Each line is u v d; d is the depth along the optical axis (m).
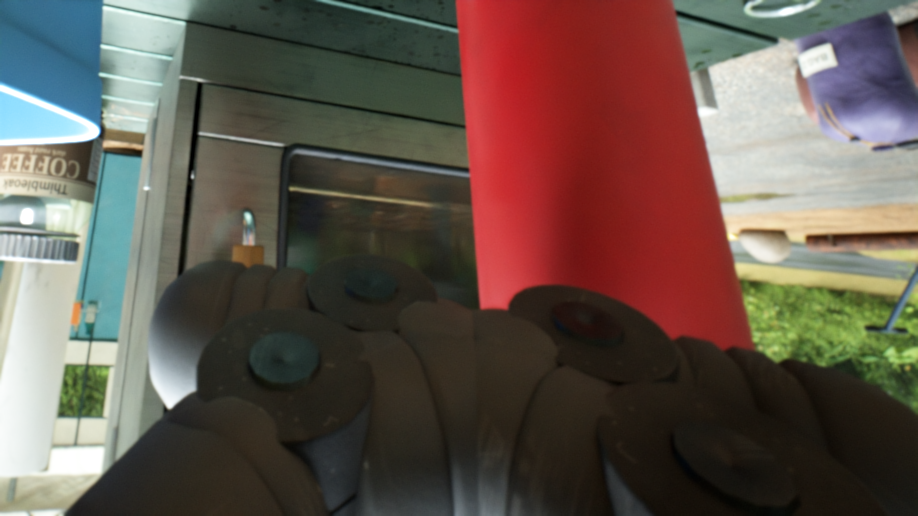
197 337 0.063
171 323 0.064
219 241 0.293
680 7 0.280
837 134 1.748
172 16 0.332
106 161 4.657
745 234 7.069
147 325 0.292
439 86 0.383
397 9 0.303
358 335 0.056
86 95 0.114
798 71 2.216
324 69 0.358
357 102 0.358
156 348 0.065
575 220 0.111
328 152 0.327
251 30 0.343
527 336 0.054
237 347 0.053
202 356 0.052
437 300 0.062
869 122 1.658
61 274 0.950
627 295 0.103
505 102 0.129
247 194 0.306
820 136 3.195
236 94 0.323
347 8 0.306
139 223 0.468
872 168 3.803
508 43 0.132
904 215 5.428
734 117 2.983
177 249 0.292
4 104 0.143
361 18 0.316
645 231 0.106
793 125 3.042
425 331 0.055
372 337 0.055
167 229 0.294
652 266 0.103
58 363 0.921
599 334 0.054
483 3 0.142
